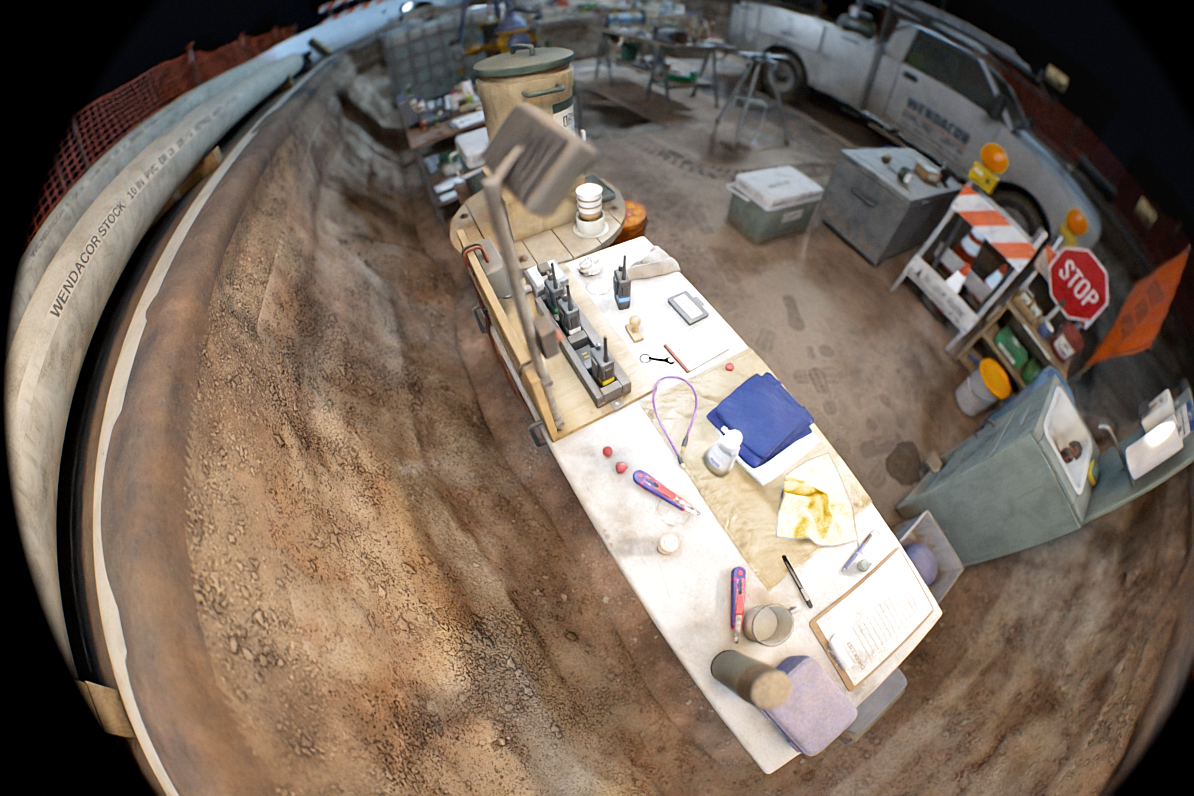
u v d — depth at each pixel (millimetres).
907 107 2790
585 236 1350
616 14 3457
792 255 2415
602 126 3354
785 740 582
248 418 567
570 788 677
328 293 1213
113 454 212
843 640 693
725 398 970
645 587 767
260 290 780
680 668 1260
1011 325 1766
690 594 761
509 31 2070
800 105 4143
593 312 1100
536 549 1375
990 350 1999
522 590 1186
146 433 263
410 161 3093
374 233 2012
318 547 625
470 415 1665
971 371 1940
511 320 1079
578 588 1364
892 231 2065
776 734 592
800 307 2176
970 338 2177
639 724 1063
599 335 1060
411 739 466
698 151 3123
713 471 900
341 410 1052
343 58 2961
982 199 1528
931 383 1955
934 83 2306
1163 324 1756
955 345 2126
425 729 524
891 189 1898
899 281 2235
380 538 868
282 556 500
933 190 1975
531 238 1350
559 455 908
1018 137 1880
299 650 395
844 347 2040
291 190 1122
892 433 1784
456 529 1163
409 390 1457
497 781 555
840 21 2700
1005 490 957
